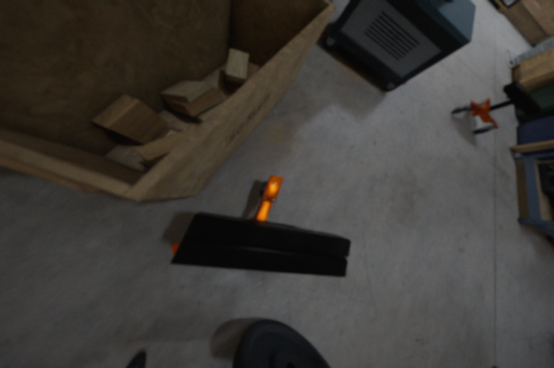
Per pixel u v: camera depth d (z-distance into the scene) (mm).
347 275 511
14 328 275
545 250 1026
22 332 276
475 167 958
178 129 384
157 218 377
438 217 733
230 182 452
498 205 949
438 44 560
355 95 728
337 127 644
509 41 1978
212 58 426
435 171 807
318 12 314
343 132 649
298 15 330
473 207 852
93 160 206
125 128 292
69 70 202
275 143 530
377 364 478
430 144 848
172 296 354
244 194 458
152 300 342
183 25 292
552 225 881
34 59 172
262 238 218
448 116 988
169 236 377
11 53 157
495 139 1153
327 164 584
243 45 441
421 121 869
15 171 316
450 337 597
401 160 735
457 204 808
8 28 147
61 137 245
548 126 1183
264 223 247
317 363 335
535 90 1400
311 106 621
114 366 303
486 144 1083
